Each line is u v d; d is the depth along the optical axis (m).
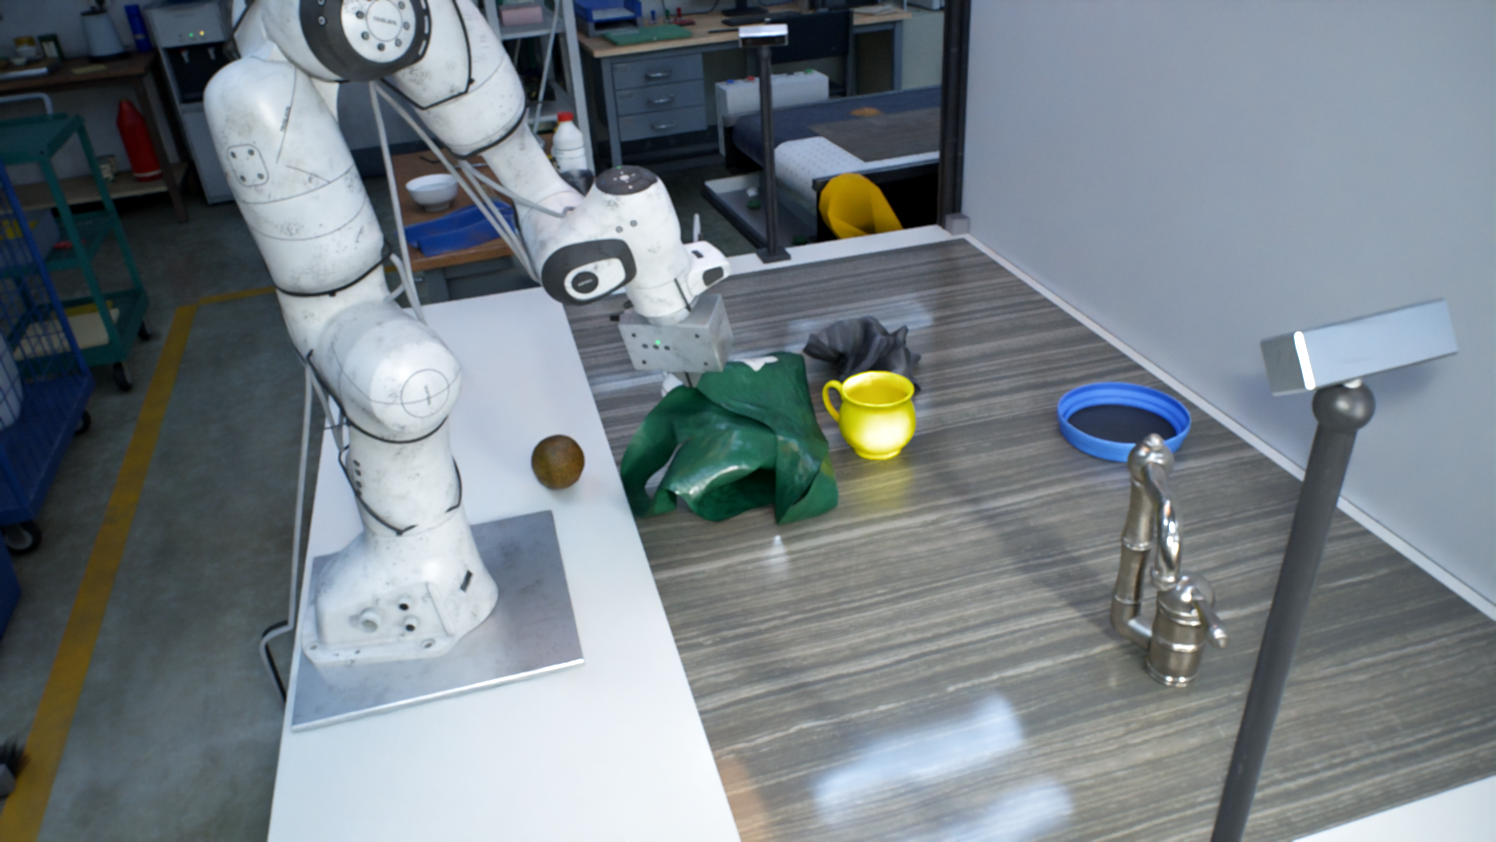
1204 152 1.464
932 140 2.677
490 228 2.212
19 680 2.286
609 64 4.374
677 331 1.313
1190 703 1.046
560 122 2.315
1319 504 0.532
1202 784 0.960
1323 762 0.973
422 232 2.245
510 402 1.687
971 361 1.715
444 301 2.229
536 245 1.214
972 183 2.167
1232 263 1.451
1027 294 1.933
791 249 2.205
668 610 1.218
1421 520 1.219
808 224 2.829
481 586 1.209
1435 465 1.185
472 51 0.999
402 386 0.969
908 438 1.454
